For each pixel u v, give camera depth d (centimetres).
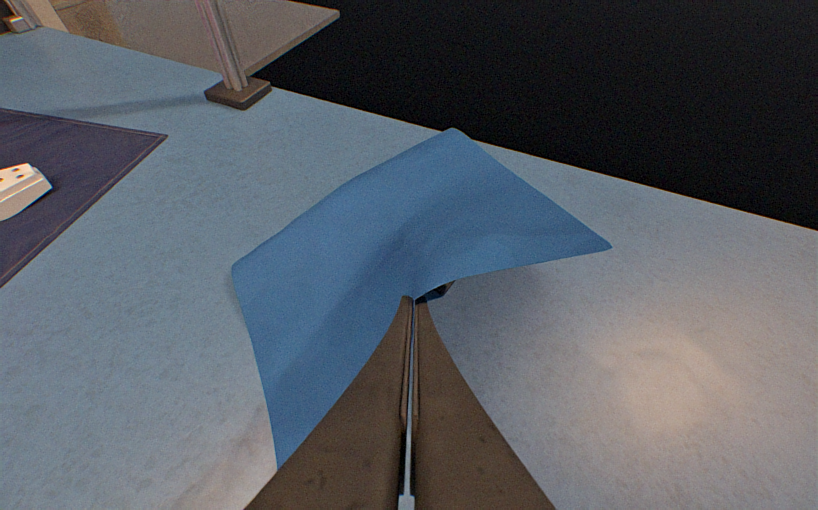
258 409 20.6
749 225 32.6
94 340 22.8
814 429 21.2
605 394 22.0
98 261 26.8
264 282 24.5
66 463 18.5
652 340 24.6
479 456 5.0
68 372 21.5
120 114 39.8
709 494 18.9
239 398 20.9
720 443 20.5
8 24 51.7
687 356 23.9
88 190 31.6
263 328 23.2
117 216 29.8
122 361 22.0
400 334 9.7
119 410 20.2
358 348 17.8
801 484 19.3
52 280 25.5
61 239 28.0
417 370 7.8
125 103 41.4
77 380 21.2
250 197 32.0
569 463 19.5
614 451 20.0
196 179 33.3
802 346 24.8
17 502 17.4
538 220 15.2
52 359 21.9
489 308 25.7
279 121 40.3
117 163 34.2
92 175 32.9
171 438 19.4
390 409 6.2
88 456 18.7
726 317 26.1
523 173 36.1
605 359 23.5
